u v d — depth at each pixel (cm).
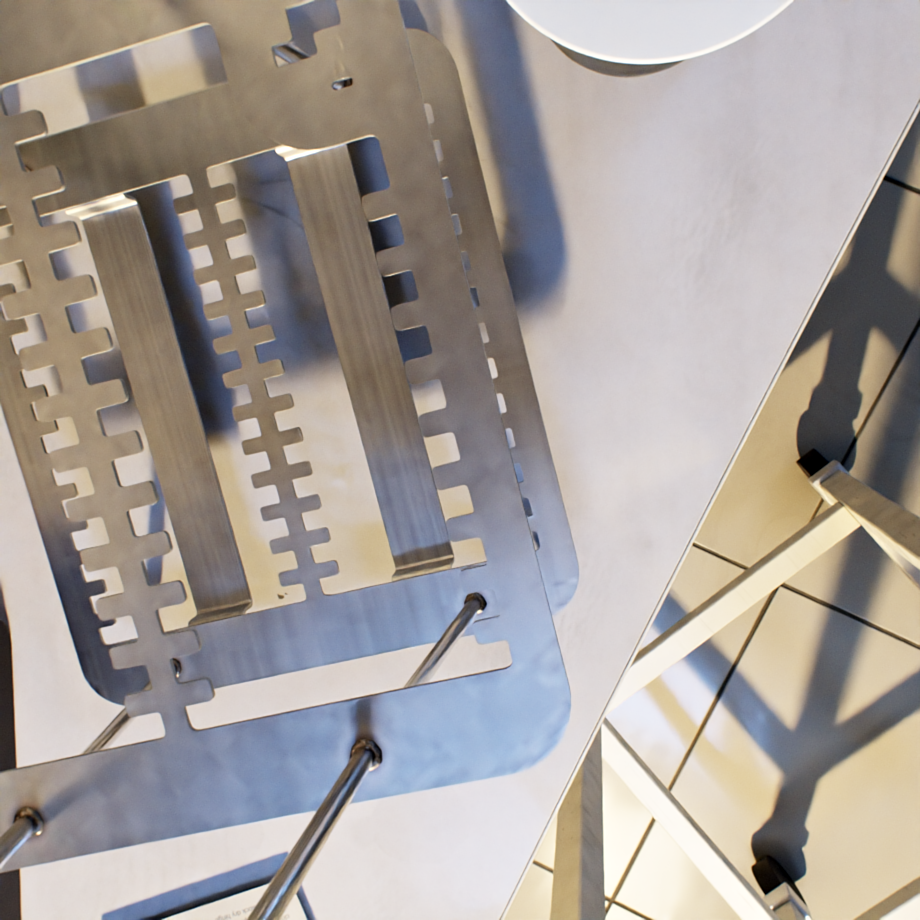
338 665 39.4
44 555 40.4
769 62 34.3
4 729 40.8
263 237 37.4
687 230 35.4
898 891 104.9
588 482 37.1
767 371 35.7
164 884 41.8
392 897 40.5
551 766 38.8
